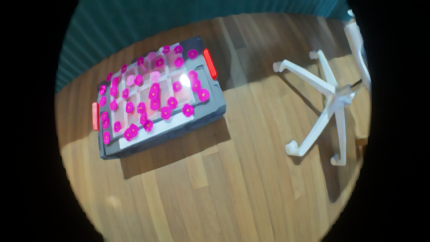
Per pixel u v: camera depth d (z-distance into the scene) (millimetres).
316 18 937
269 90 659
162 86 506
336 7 785
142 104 429
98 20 437
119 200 460
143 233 420
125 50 724
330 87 475
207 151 562
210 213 478
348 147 557
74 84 643
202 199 497
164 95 508
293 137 586
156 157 543
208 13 718
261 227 452
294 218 455
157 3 545
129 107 424
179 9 623
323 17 972
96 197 440
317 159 547
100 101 426
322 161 541
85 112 584
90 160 501
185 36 753
